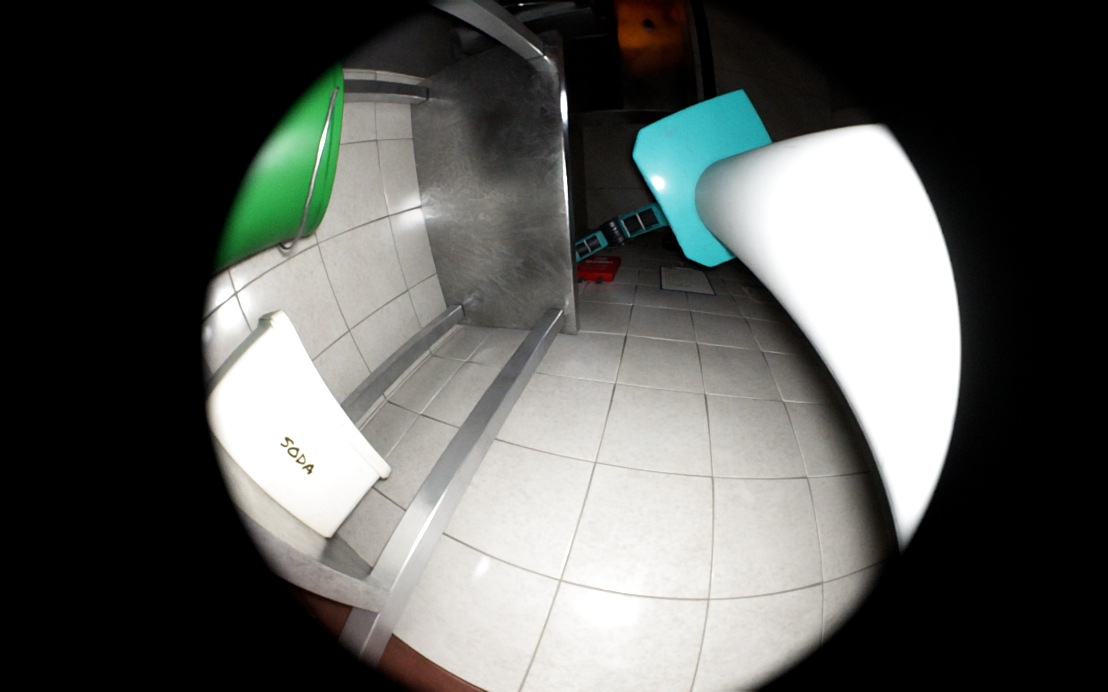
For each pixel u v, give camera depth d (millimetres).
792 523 266
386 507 327
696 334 723
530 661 162
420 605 203
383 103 310
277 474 113
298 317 298
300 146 84
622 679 137
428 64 351
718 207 256
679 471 389
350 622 96
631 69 1076
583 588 251
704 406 500
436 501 254
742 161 189
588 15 443
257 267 188
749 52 841
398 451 430
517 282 632
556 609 226
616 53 972
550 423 494
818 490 295
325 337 367
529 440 462
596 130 1706
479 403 392
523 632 196
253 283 187
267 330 120
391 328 548
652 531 312
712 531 297
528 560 285
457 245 609
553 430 480
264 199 80
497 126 412
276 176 79
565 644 184
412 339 574
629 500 357
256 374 104
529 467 415
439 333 641
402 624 168
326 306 361
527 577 264
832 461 329
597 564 279
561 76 332
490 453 439
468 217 557
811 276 91
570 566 278
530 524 331
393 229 495
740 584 217
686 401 517
